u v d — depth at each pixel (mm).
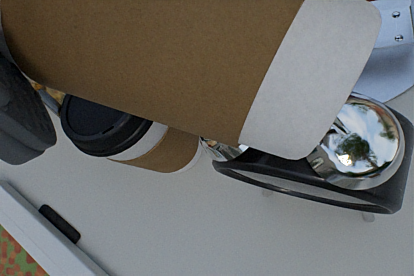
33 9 77
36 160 373
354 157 140
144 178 318
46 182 357
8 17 80
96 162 344
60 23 77
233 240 270
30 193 360
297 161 159
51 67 87
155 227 297
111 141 212
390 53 275
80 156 354
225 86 75
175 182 305
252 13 72
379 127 142
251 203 275
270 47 72
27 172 372
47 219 337
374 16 77
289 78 74
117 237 307
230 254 267
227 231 274
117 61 79
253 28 72
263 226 266
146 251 292
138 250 295
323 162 143
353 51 73
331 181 146
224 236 274
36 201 353
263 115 79
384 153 141
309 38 73
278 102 76
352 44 73
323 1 76
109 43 77
